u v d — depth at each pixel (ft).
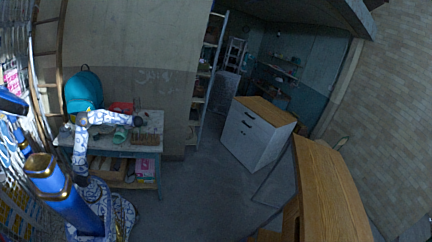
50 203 0.855
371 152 5.322
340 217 1.540
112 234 1.796
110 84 3.586
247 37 14.210
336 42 6.936
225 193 5.219
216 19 4.836
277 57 11.681
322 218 1.536
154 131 3.499
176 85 4.302
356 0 3.036
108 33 2.819
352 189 2.111
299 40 9.936
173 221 3.801
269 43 13.587
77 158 1.719
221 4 11.464
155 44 3.458
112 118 2.175
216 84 9.588
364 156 5.702
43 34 1.818
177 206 4.294
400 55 3.420
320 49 8.215
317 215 1.581
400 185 3.329
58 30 1.704
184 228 3.700
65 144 2.162
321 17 6.473
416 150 2.835
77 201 1.199
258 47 15.163
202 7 3.247
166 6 2.971
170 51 3.697
